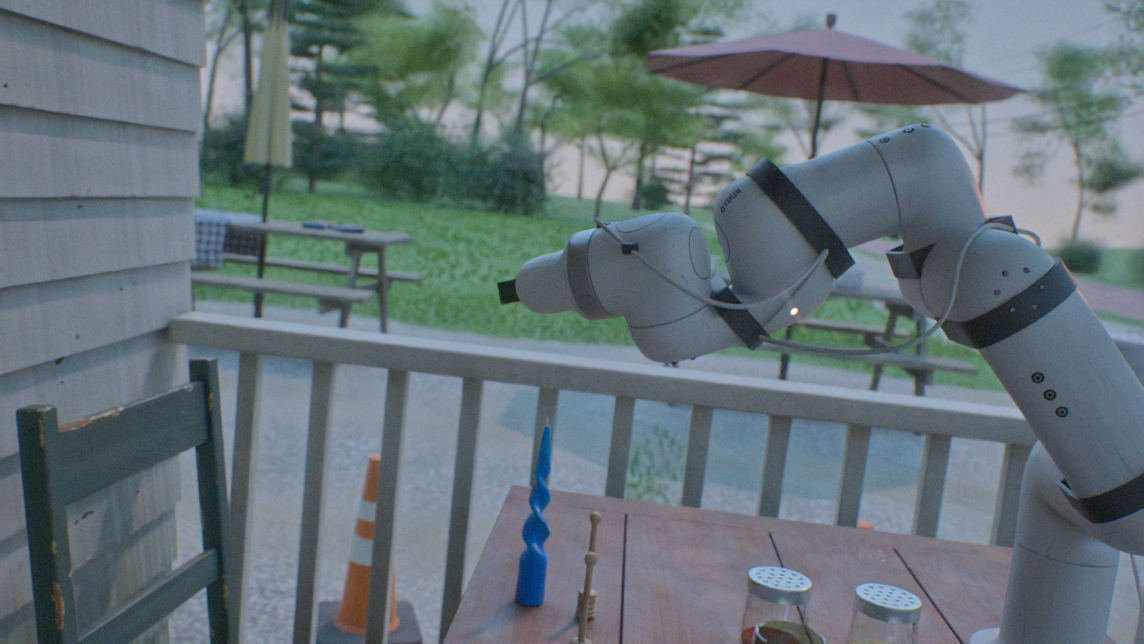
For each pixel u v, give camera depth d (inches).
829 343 368.05
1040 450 33.74
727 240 32.55
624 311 33.33
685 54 241.74
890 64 252.52
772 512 66.86
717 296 32.78
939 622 44.98
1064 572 32.91
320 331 68.08
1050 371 28.19
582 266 33.10
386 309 280.25
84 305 57.76
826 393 64.96
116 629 46.50
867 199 31.47
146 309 65.04
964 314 28.89
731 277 33.38
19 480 53.36
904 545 55.17
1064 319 28.03
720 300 32.66
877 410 64.40
